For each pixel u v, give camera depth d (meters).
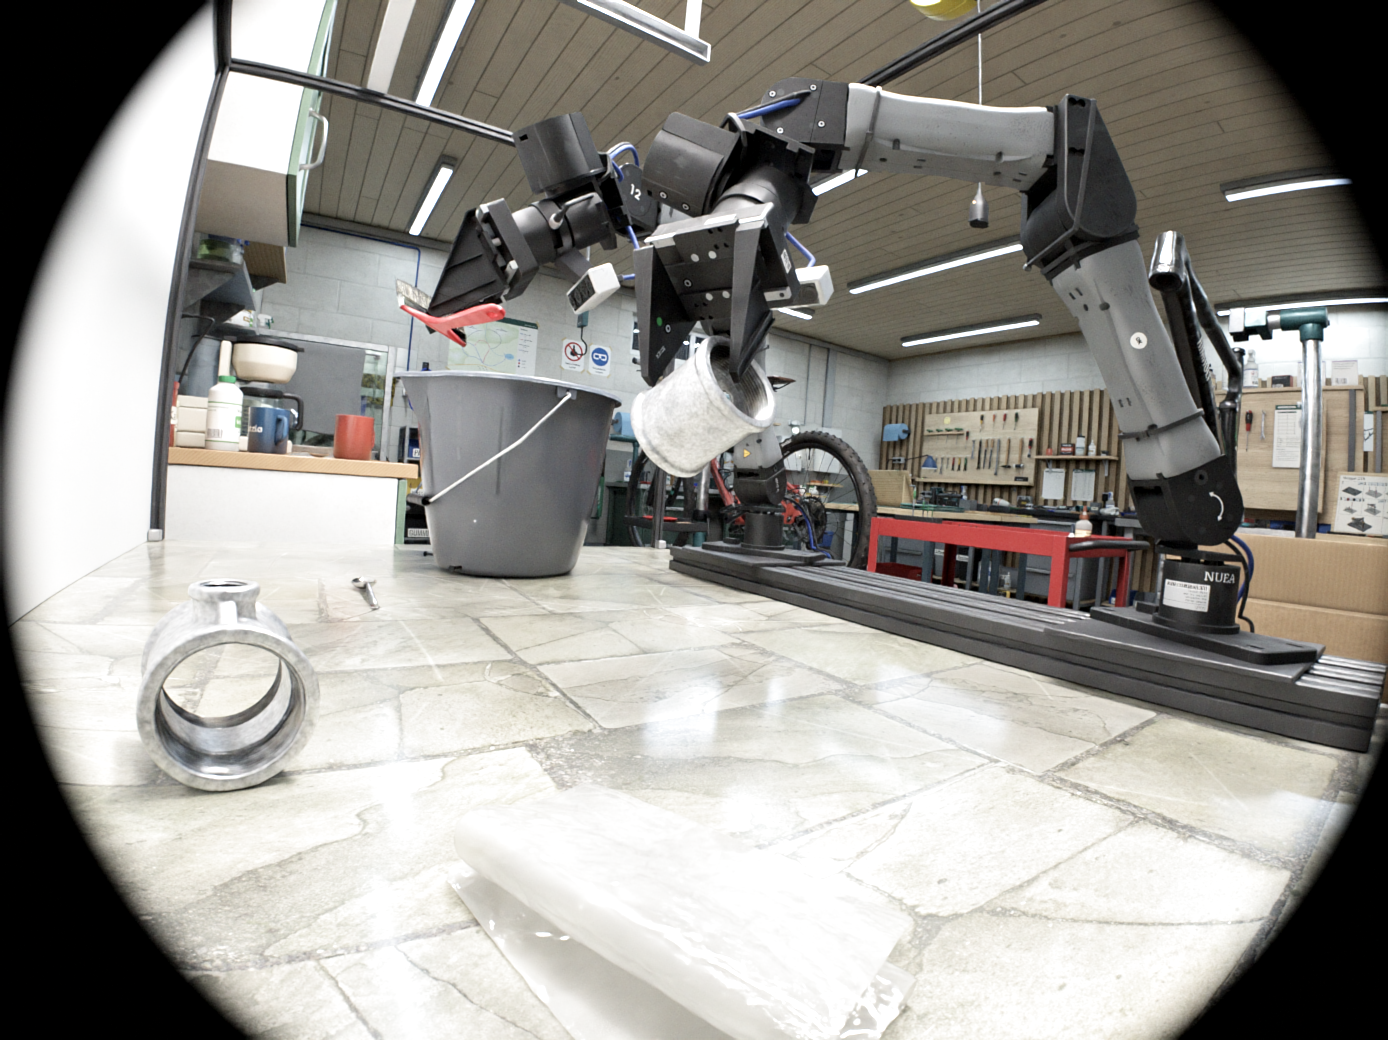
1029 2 0.708
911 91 2.515
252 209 1.311
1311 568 0.782
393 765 0.281
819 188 3.344
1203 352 1.217
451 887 0.198
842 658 0.549
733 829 0.254
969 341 6.487
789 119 0.482
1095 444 5.506
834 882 0.220
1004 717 0.414
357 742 0.301
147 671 0.214
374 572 0.804
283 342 1.433
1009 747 0.360
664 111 2.829
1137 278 0.463
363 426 1.288
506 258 0.565
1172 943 0.178
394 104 1.041
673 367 1.411
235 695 0.337
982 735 0.379
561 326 5.266
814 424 7.000
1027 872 0.228
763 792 0.289
